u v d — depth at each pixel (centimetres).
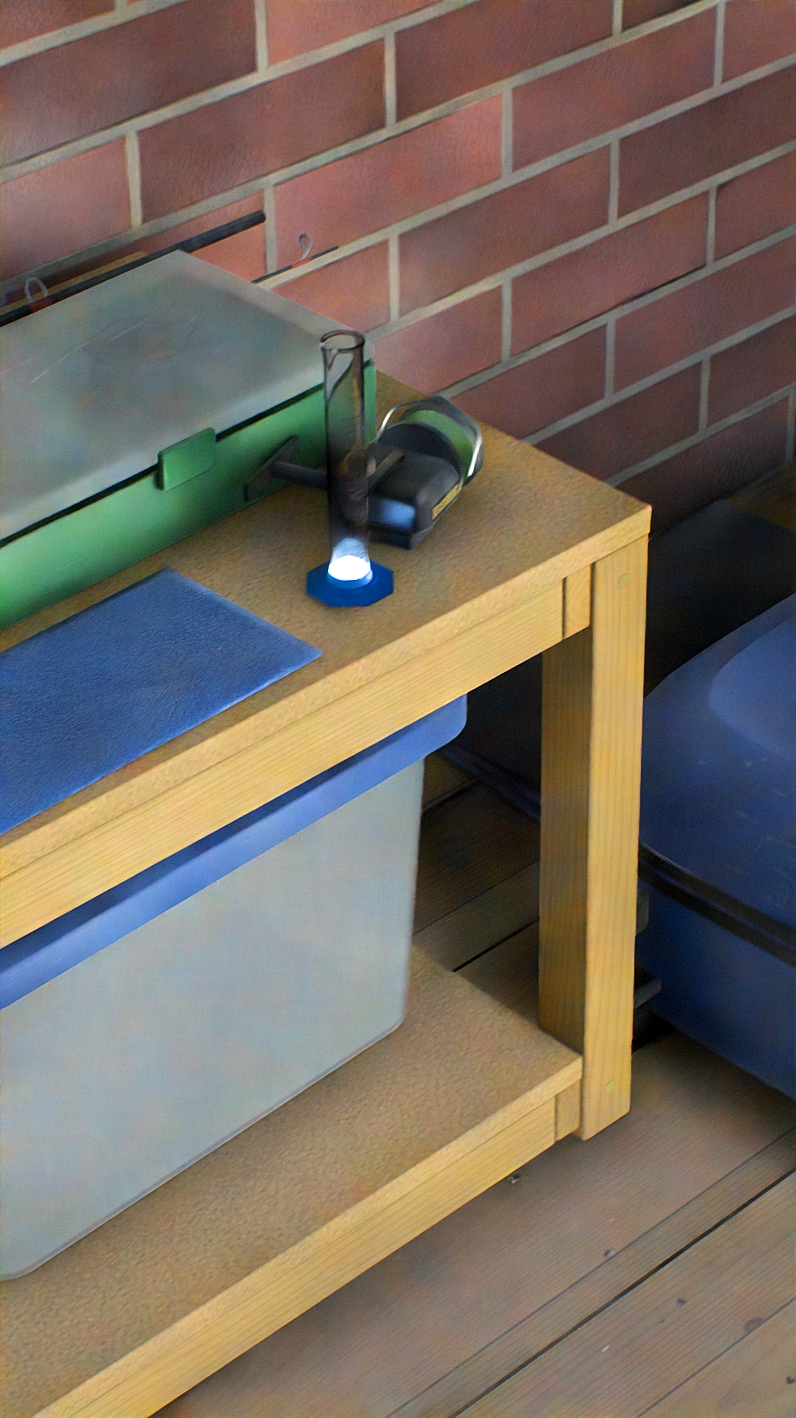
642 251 243.2
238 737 160.4
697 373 254.5
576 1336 186.3
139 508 170.9
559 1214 194.8
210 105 205.8
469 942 216.8
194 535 175.0
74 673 163.4
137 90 200.9
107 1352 175.7
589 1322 187.2
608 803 185.9
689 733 198.8
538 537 174.2
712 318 252.9
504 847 225.6
